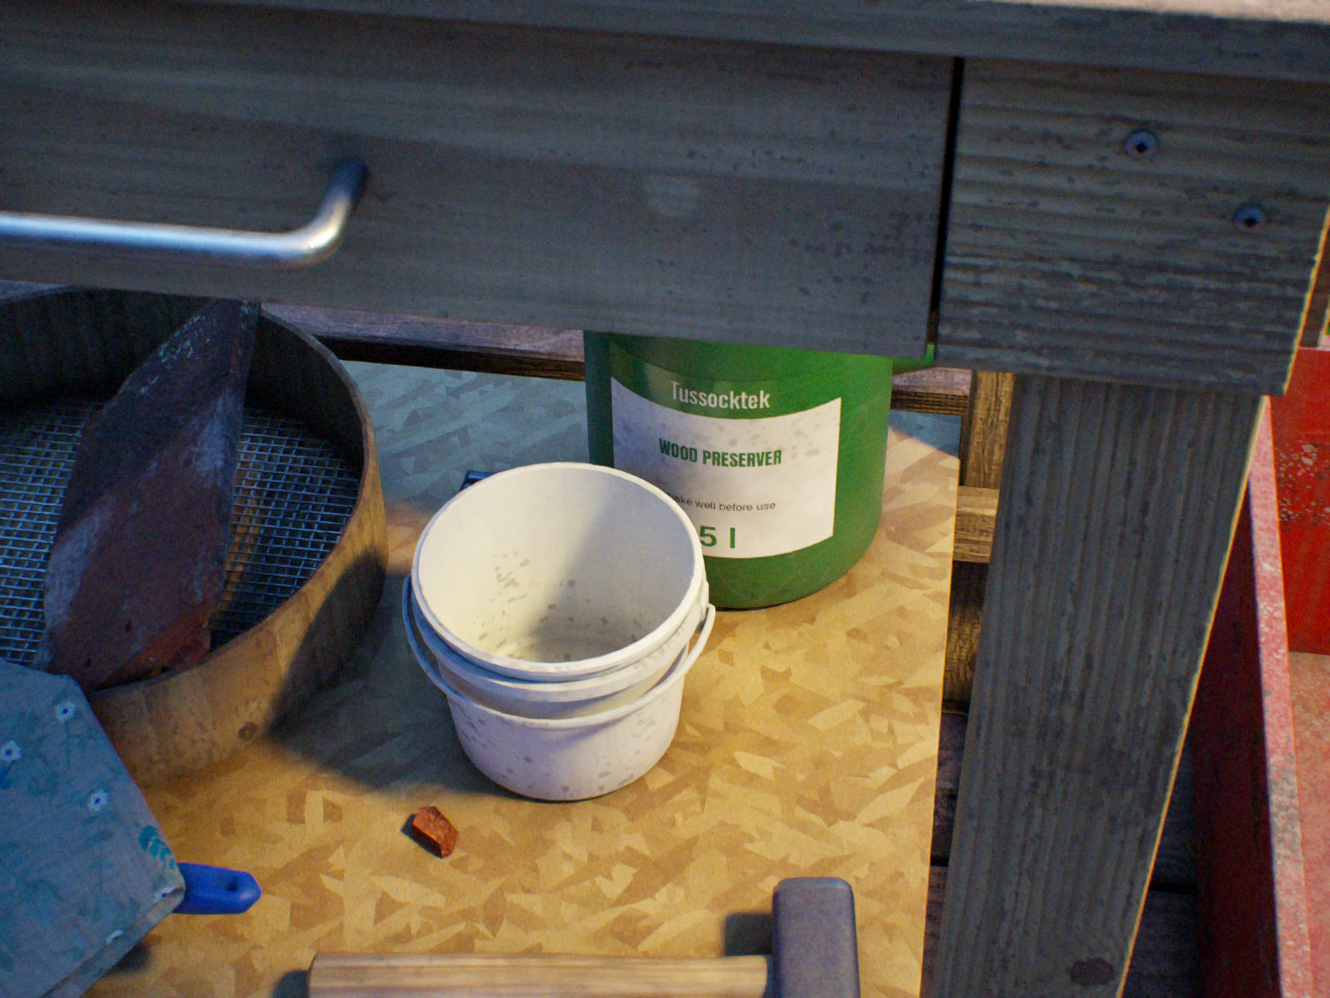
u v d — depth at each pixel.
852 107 0.546
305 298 0.618
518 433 1.328
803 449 1.138
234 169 0.589
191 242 0.557
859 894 1.083
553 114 0.561
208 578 1.070
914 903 1.078
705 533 1.176
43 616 1.224
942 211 0.652
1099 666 0.709
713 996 1.014
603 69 0.549
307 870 1.097
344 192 0.571
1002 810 0.768
